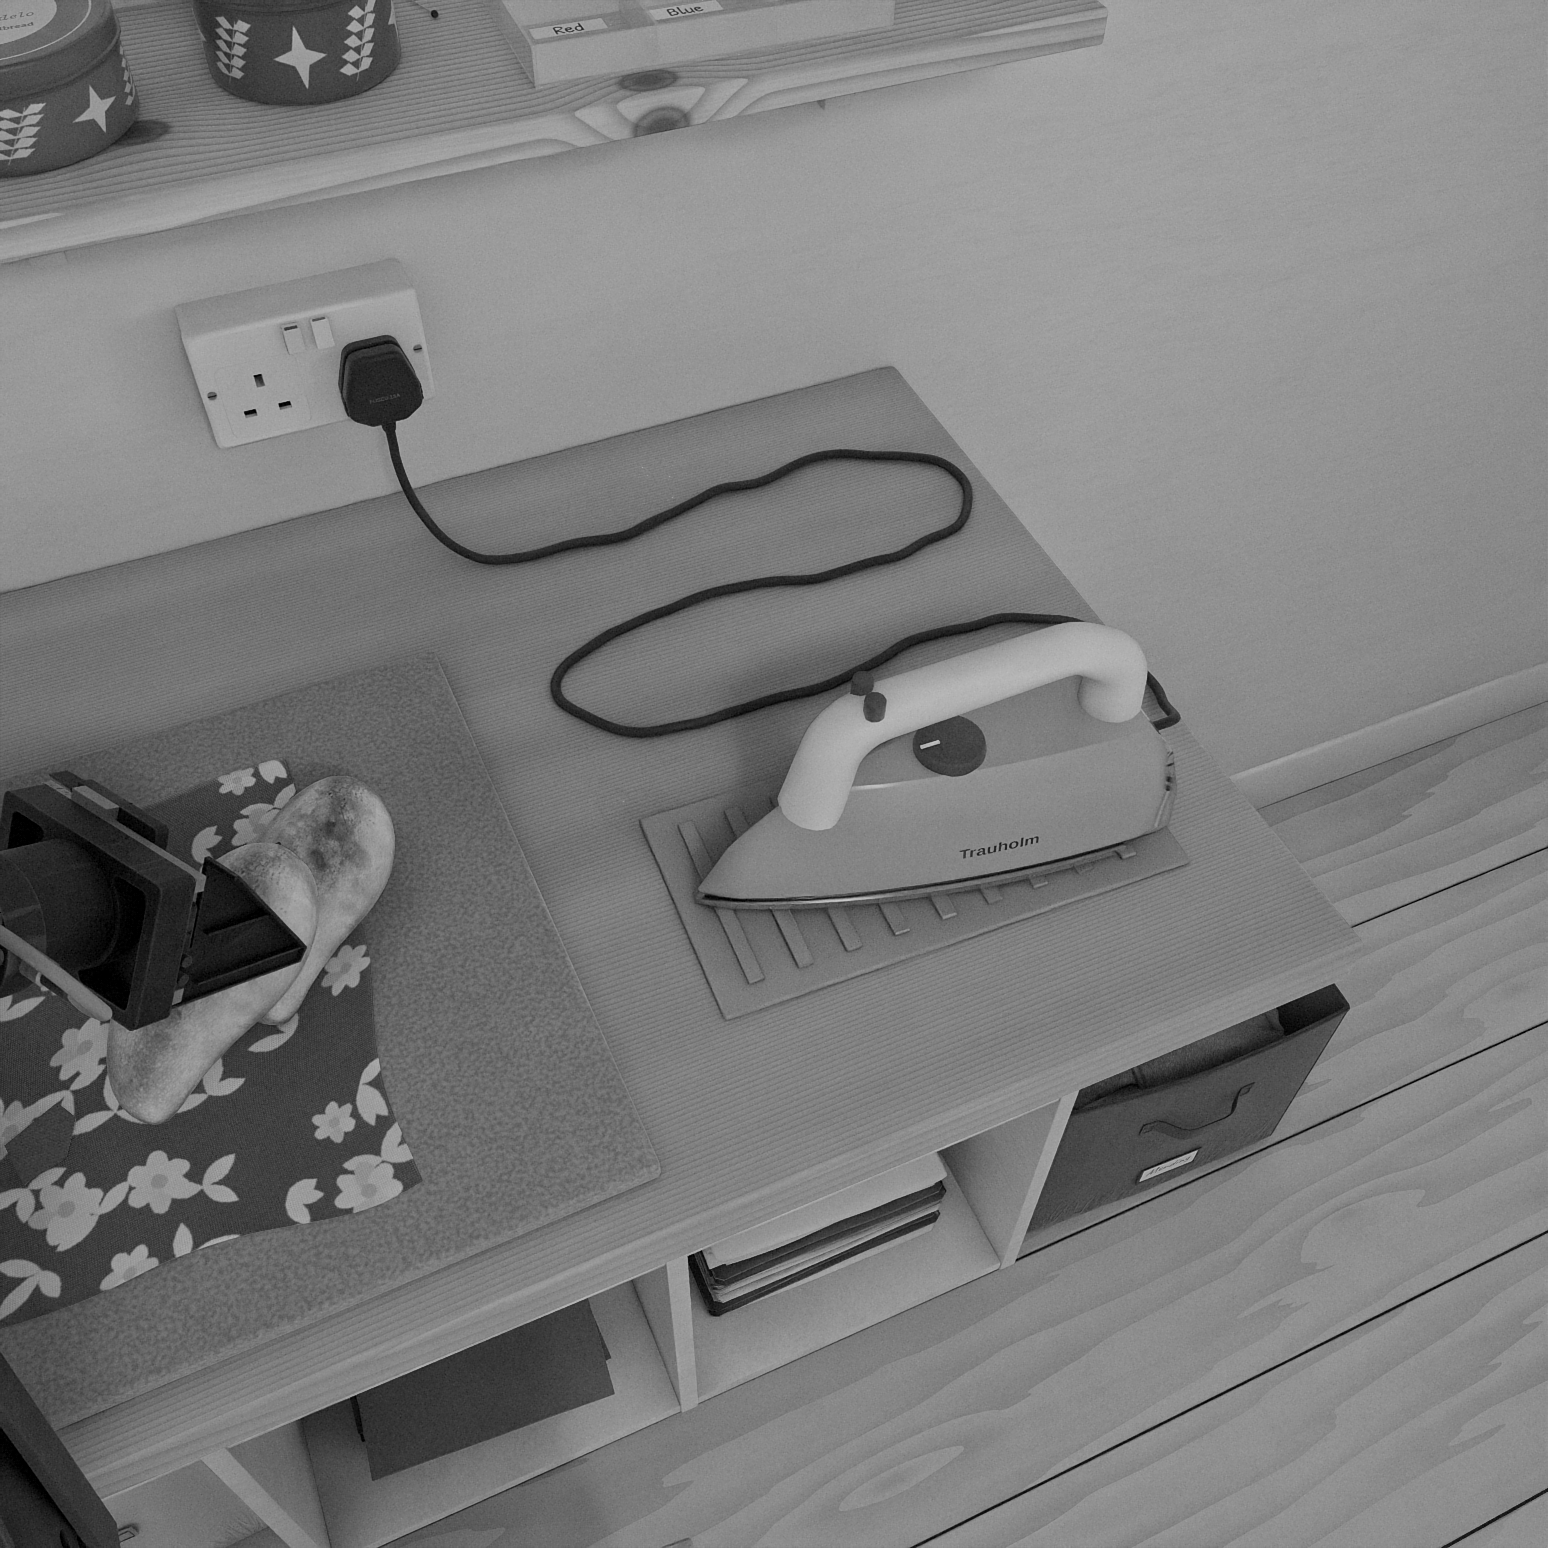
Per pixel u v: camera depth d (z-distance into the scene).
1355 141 1.245
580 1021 0.805
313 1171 0.747
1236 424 1.454
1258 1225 1.701
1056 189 1.152
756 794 0.918
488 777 0.912
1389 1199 1.724
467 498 1.095
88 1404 0.676
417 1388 1.407
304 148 0.706
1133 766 0.848
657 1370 1.489
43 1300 0.704
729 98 0.762
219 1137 0.758
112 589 1.028
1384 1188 1.732
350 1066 0.785
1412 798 2.104
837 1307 1.533
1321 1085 1.815
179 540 1.056
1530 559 1.900
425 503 1.091
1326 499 1.612
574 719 0.960
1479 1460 1.544
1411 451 1.612
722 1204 0.754
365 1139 0.759
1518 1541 1.496
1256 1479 1.528
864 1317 1.527
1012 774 0.834
